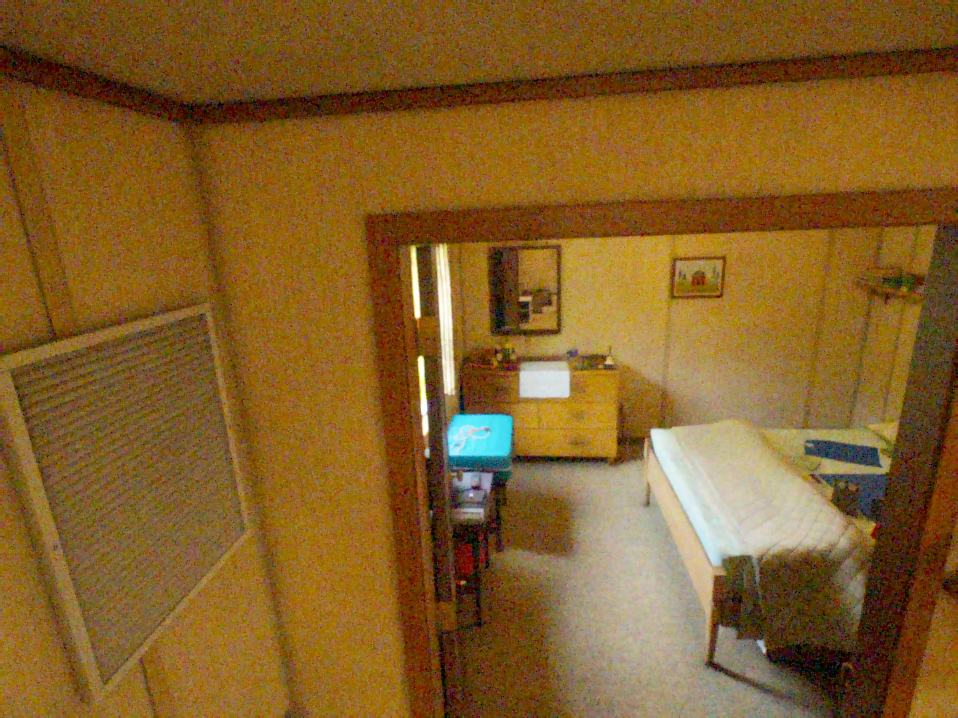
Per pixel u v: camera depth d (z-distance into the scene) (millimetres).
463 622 2699
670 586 2892
